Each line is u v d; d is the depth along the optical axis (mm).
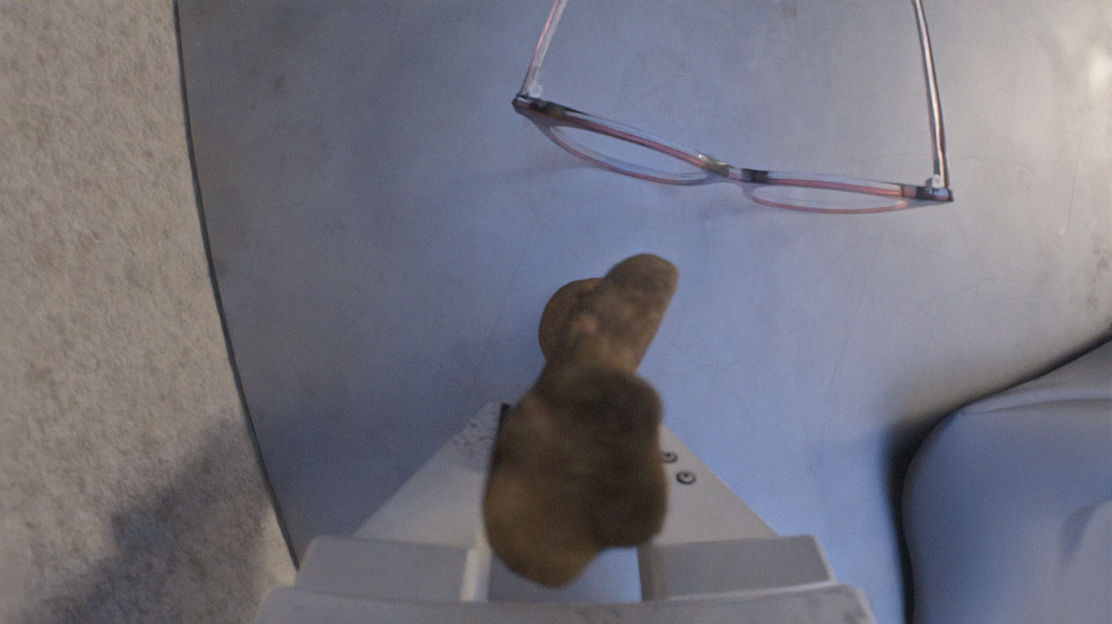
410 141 204
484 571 87
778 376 194
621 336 90
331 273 206
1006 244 186
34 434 114
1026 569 154
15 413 110
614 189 198
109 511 131
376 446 205
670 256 197
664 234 197
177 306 189
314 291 207
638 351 91
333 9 207
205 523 170
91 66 160
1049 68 183
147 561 138
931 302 189
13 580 94
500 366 201
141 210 179
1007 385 186
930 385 189
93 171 157
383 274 205
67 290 137
